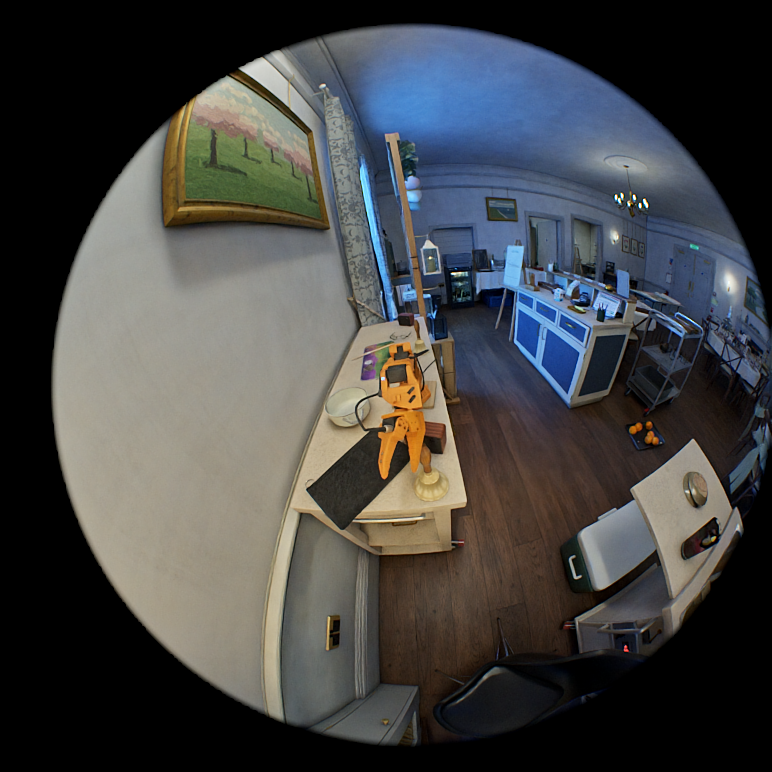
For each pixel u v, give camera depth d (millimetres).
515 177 2826
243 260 388
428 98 755
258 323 473
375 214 2063
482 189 3109
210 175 159
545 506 1029
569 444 1335
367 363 972
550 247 4105
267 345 512
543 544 845
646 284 3725
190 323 251
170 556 99
